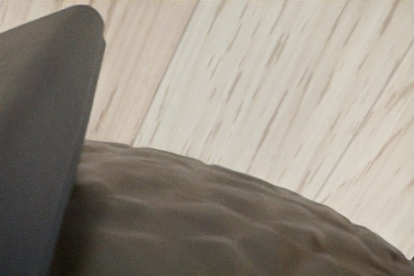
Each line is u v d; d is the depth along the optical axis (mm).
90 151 56
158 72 182
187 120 188
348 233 54
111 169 52
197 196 51
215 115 187
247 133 189
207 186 53
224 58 179
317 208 55
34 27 52
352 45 174
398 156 189
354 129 186
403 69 176
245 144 190
